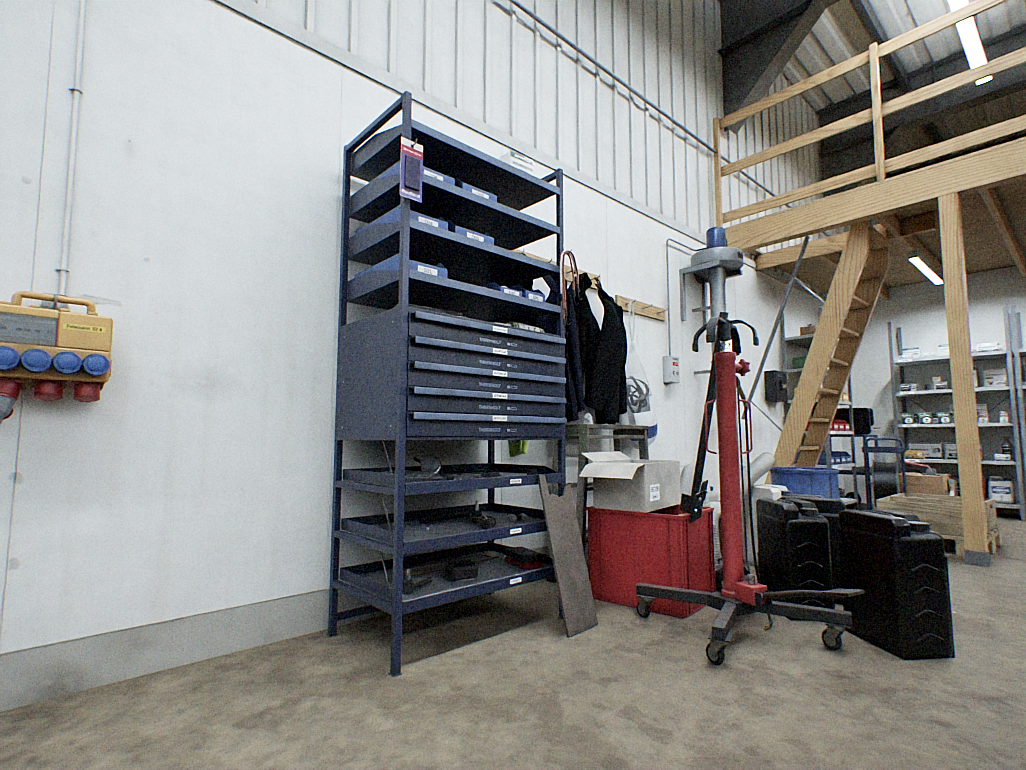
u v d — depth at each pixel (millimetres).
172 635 1851
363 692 1660
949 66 6050
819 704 1590
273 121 2202
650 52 4294
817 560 2328
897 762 1311
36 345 1552
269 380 2119
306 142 2290
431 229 1994
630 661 1888
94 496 1732
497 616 2362
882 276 4437
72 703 1605
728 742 1390
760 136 5706
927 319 6205
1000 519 5254
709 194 4812
